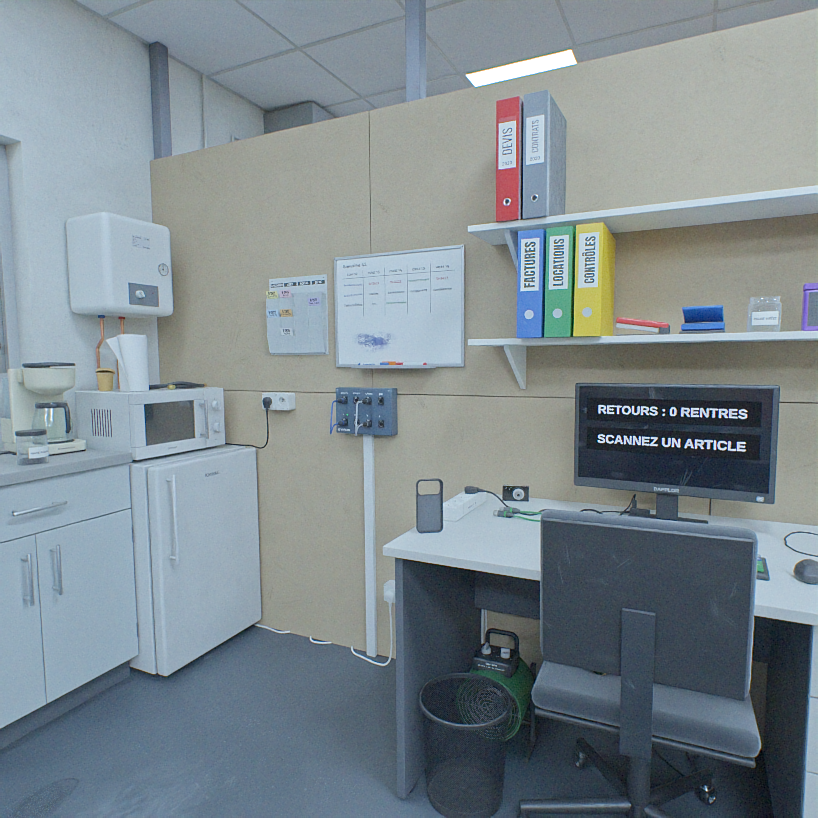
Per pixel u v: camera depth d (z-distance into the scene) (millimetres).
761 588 1249
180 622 2260
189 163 2680
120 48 2638
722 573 1074
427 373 2232
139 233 2445
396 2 2459
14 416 2138
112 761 1805
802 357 1695
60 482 1957
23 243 2312
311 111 3353
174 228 2755
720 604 1084
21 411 2158
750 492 1596
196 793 1669
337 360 2393
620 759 1793
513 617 2159
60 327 2429
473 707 1868
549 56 2910
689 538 1088
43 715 1989
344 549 2472
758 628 1704
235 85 3188
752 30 1683
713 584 1083
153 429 2281
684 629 1117
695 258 1796
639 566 1134
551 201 1776
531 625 2130
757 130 1698
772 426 1558
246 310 2602
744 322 1752
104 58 2569
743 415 1588
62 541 1969
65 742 1898
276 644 2538
